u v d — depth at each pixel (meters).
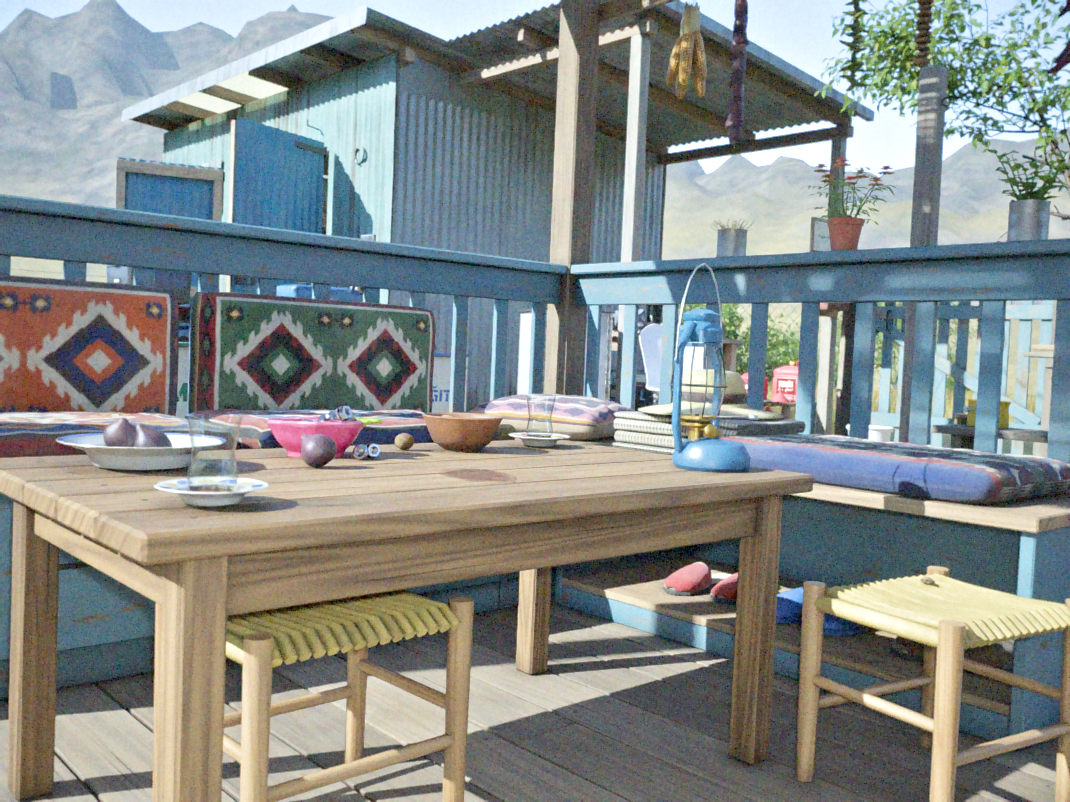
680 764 1.547
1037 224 2.195
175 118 9.357
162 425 1.861
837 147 7.052
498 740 1.612
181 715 0.928
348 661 1.478
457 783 1.309
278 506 1.049
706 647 2.148
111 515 0.955
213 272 2.508
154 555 0.877
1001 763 1.608
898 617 1.375
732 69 2.982
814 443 2.052
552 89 7.300
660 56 6.417
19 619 1.318
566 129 3.291
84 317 2.174
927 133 3.805
